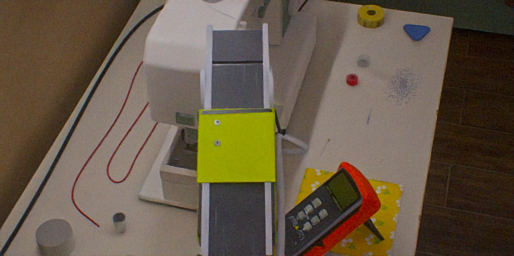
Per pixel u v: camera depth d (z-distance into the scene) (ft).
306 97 4.421
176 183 3.768
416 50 4.680
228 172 2.473
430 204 7.053
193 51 3.268
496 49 8.471
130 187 3.992
